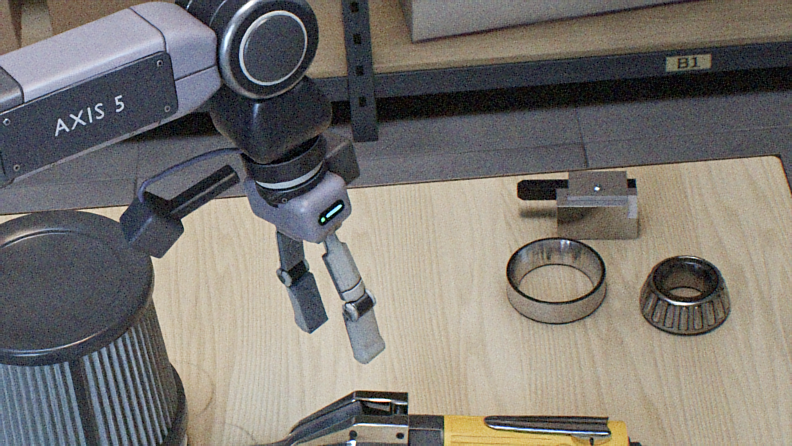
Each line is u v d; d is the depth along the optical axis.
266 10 0.996
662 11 2.624
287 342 1.354
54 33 2.731
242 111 1.033
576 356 1.301
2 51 2.741
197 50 0.993
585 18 2.636
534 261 1.370
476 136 2.669
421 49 2.635
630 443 1.195
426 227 1.423
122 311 1.164
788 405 1.237
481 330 1.334
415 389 1.301
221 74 1.006
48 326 1.170
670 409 1.251
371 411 1.218
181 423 1.243
